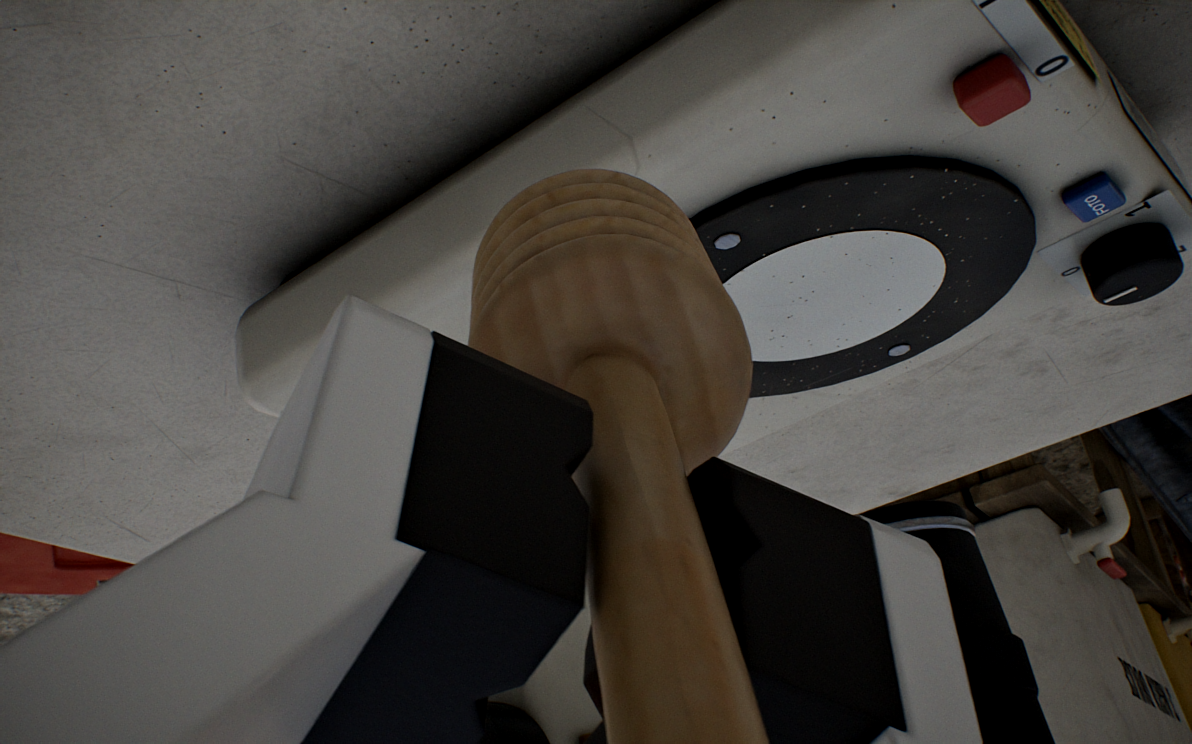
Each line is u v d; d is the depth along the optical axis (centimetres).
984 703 26.4
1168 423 220.1
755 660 6.6
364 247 31.7
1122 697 138.4
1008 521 143.0
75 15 25.6
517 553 6.3
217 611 5.2
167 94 27.9
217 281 34.4
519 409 7.0
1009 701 26.6
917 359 37.6
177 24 26.2
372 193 32.2
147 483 44.2
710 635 5.9
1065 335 46.6
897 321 34.3
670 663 5.6
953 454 55.1
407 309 30.8
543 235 9.8
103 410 39.3
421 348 7.0
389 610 6.3
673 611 6.0
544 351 9.3
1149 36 32.2
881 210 29.4
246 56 27.4
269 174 30.9
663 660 5.7
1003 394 50.4
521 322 9.2
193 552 5.3
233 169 30.5
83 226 31.4
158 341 36.5
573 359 9.3
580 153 28.2
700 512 7.7
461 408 6.8
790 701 6.6
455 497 6.3
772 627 6.8
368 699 6.7
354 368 6.6
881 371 37.9
